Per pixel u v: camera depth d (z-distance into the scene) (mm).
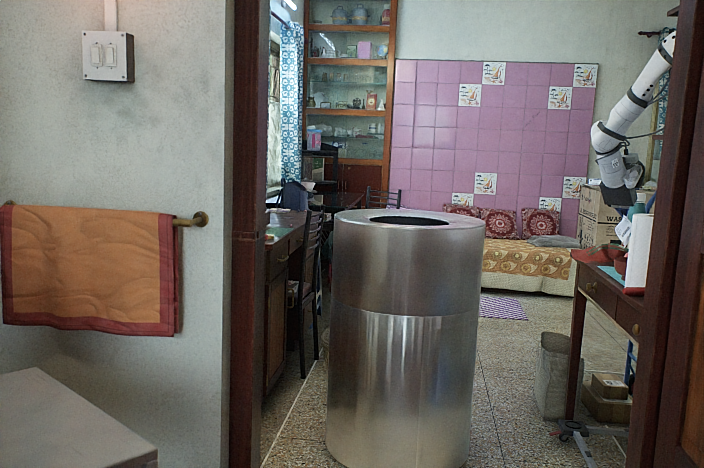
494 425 2757
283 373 3254
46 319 1362
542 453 2526
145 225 1292
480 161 5883
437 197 5980
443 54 5810
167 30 1311
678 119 1286
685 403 1225
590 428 2583
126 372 1437
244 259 1427
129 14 1316
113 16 1308
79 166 1378
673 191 1295
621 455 2541
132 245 1299
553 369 2783
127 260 1301
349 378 2297
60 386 989
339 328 2328
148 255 1305
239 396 1478
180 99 1329
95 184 1380
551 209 5870
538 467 2415
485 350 3754
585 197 5626
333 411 2398
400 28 5821
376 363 2223
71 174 1383
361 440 2289
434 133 5899
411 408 2225
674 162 1293
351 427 2311
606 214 5170
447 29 5773
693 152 1233
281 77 4990
